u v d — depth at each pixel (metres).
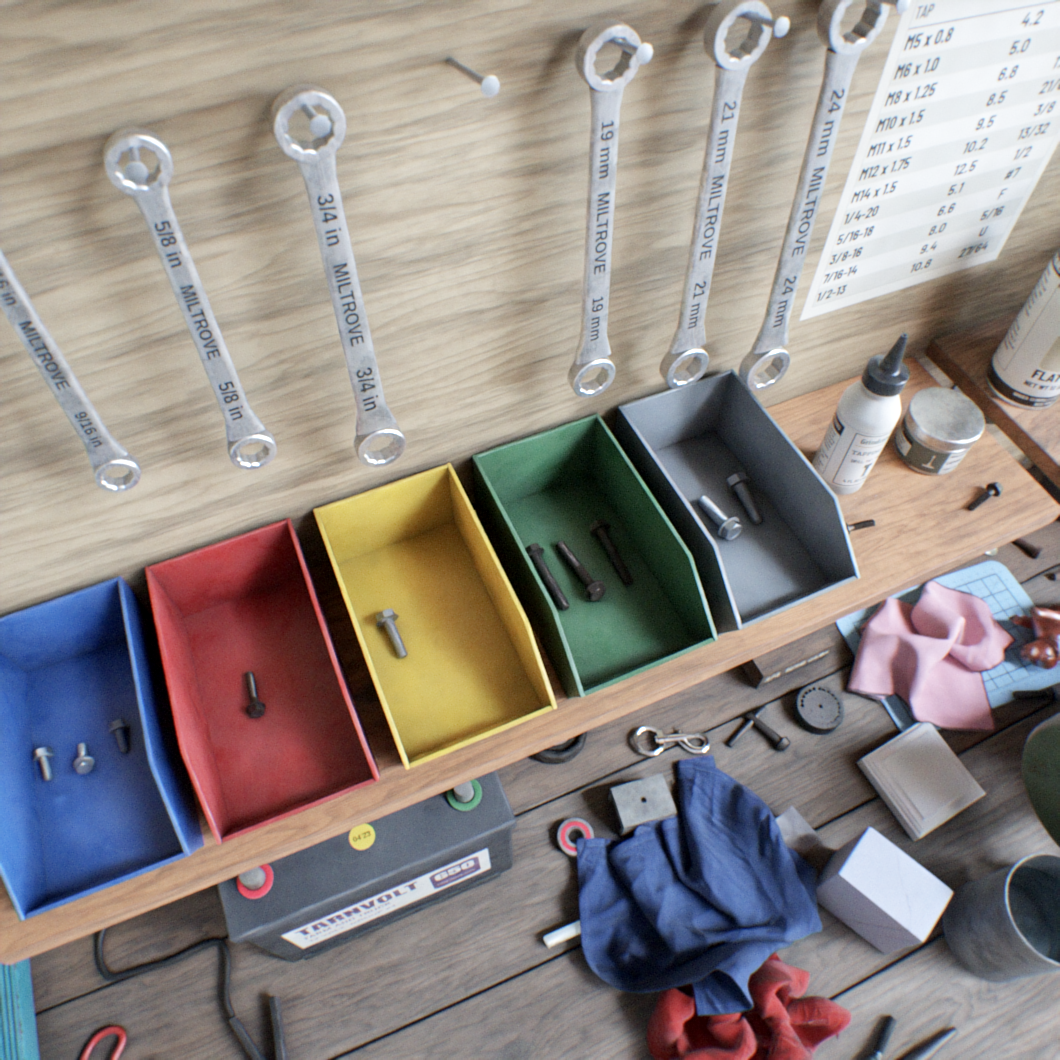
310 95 0.336
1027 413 0.697
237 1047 0.764
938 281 0.681
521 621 0.527
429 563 0.631
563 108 0.415
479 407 0.571
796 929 0.778
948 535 0.641
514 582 0.608
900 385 0.570
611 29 0.367
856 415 0.598
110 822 0.517
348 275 0.412
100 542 0.520
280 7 0.325
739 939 0.773
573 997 0.787
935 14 0.459
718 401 0.672
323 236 0.390
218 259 0.403
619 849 0.853
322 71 0.353
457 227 0.447
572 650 0.585
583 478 0.676
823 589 0.573
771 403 0.724
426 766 0.542
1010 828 0.870
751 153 0.489
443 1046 0.764
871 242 0.603
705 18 0.406
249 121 0.357
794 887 0.796
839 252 0.597
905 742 0.906
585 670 0.576
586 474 0.677
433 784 0.535
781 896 0.804
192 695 0.542
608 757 0.931
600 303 0.497
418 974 0.802
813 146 0.469
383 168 0.402
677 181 0.484
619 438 0.646
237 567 0.585
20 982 0.769
